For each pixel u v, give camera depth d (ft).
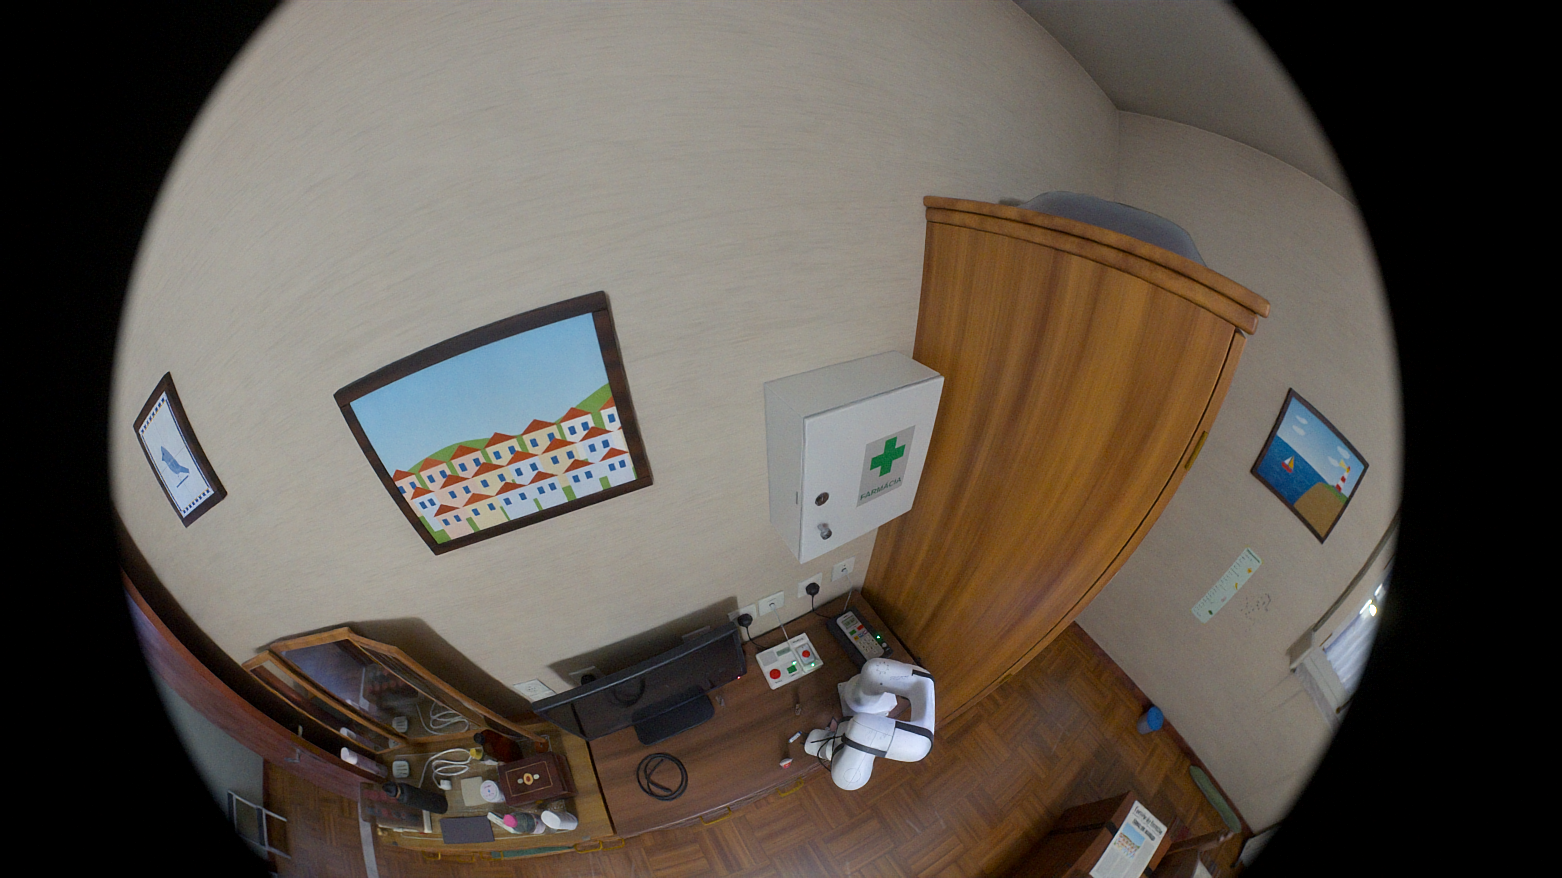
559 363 1.450
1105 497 1.369
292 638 1.152
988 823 2.884
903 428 2.086
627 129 1.103
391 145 0.667
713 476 2.240
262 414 0.741
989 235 1.577
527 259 1.216
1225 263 1.676
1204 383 0.779
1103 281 1.108
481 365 1.284
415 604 1.677
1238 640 1.790
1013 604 2.089
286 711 1.179
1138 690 3.499
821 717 2.862
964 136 1.670
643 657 3.001
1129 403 1.160
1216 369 0.710
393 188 0.771
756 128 1.296
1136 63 0.929
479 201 0.998
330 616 1.333
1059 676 4.483
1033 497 1.820
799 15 0.996
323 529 1.156
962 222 1.671
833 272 1.863
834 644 3.475
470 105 0.758
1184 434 0.914
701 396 1.921
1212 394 0.759
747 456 2.276
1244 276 1.472
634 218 1.325
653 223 1.370
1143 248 0.844
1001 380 1.846
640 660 3.010
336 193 0.618
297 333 0.759
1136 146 2.090
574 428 1.633
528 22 0.643
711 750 2.649
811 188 1.556
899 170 1.666
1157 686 3.134
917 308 2.258
